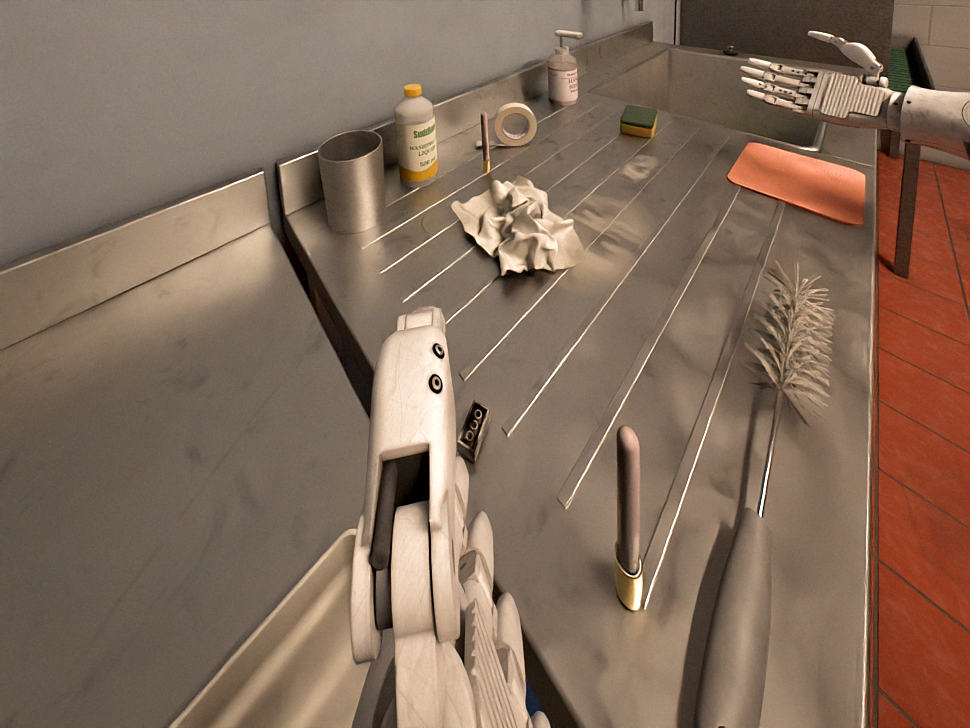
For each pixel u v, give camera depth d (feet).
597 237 1.667
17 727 0.646
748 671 0.628
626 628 0.706
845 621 0.700
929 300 4.174
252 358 1.238
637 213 1.810
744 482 0.888
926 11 6.510
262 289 1.503
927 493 2.742
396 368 0.295
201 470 0.966
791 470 0.903
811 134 3.732
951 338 3.773
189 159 1.704
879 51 4.354
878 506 2.693
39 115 1.387
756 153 2.240
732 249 1.564
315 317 1.370
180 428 1.058
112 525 0.878
